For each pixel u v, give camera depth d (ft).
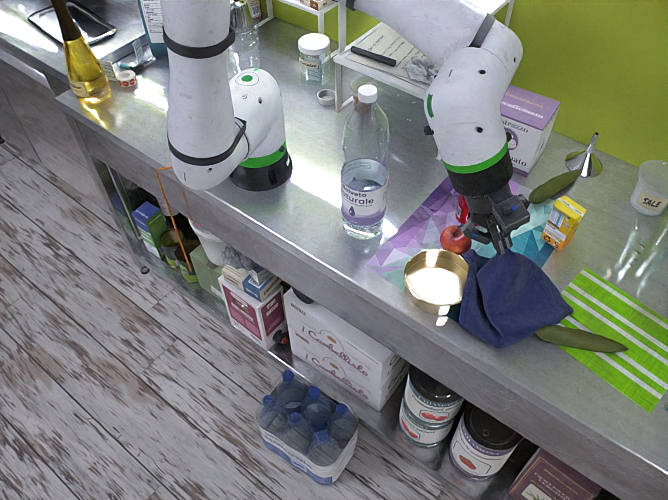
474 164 2.713
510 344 3.333
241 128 3.514
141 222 6.254
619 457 3.074
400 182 4.303
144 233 6.435
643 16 3.682
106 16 5.779
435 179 4.320
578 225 4.009
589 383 3.234
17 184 8.205
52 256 7.326
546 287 3.463
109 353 6.409
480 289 3.530
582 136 4.560
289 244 3.950
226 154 3.405
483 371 3.403
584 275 3.718
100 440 5.761
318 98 4.885
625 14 3.748
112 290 6.971
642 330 3.444
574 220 3.618
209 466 5.590
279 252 4.202
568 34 4.092
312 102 4.953
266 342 5.771
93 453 5.674
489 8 3.906
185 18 2.593
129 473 5.546
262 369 6.269
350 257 3.846
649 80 3.928
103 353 6.410
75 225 7.670
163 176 4.678
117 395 6.080
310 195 4.224
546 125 4.011
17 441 5.751
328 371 5.575
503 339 3.320
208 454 5.667
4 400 6.042
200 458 5.642
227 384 6.157
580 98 4.358
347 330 4.822
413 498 5.377
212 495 5.411
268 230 4.020
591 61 4.112
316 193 4.237
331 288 4.040
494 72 2.602
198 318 6.701
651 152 4.263
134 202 6.593
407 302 3.608
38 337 6.548
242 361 6.334
